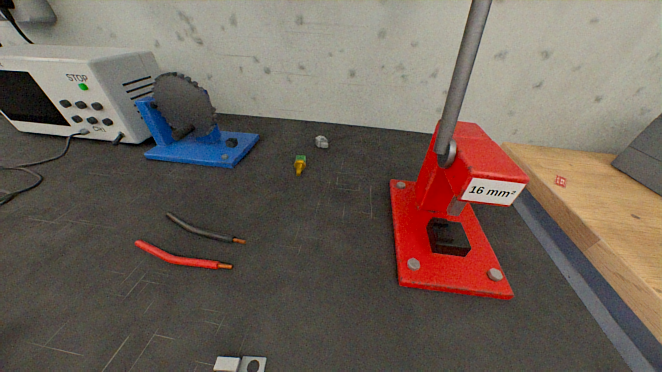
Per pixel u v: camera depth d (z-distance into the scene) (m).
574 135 0.501
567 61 0.413
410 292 0.221
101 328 0.180
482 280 0.221
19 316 0.182
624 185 0.398
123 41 0.501
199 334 0.182
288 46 0.467
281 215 0.297
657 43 0.375
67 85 0.349
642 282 0.242
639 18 0.358
